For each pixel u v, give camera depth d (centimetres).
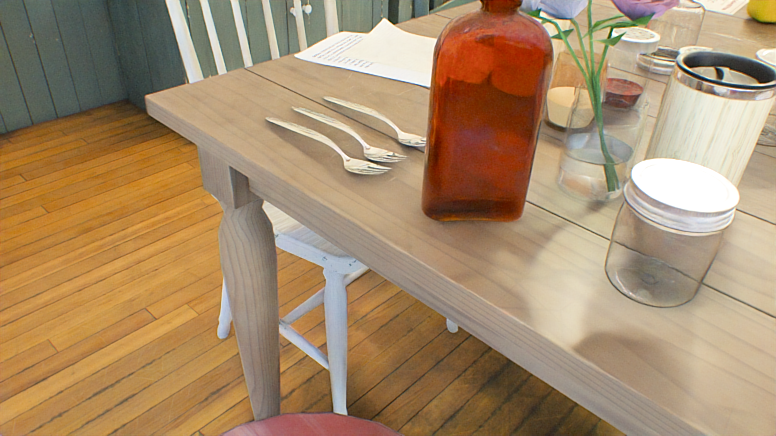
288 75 81.0
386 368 137.0
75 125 228.0
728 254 52.0
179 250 168.9
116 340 140.5
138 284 156.6
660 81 85.0
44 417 122.7
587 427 126.3
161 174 201.7
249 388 101.9
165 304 151.0
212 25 107.3
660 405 38.5
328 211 55.8
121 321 145.6
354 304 153.9
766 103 52.6
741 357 42.1
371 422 71.9
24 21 210.5
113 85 243.2
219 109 71.4
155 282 157.6
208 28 107.3
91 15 225.9
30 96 222.1
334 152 64.0
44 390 128.1
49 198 187.3
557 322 44.2
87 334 141.7
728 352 42.5
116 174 200.5
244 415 125.1
